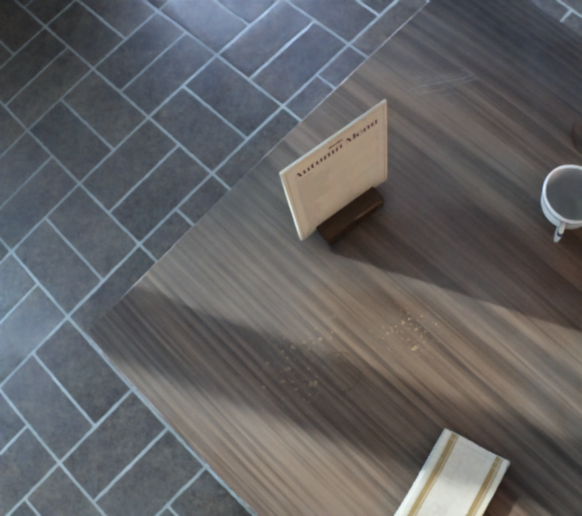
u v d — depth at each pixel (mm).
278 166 1070
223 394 973
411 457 913
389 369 954
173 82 2046
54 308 1873
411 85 1084
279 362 977
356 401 946
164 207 1922
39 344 1846
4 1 2256
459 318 962
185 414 971
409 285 986
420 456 912
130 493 1692
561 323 940
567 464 880
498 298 963
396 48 1109
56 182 1994
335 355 969
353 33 2020
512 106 1051
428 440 917
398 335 967
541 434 898
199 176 1937
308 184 878
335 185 931
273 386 967
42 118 2072
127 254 1893
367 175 971
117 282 1872
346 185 954
